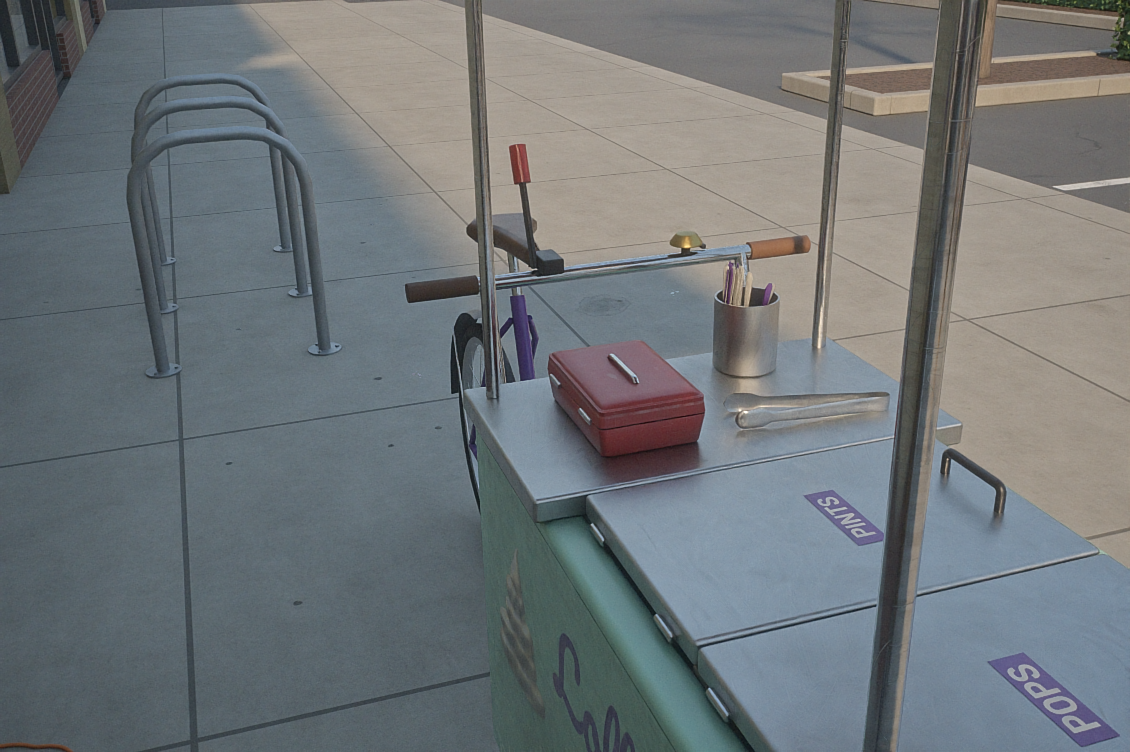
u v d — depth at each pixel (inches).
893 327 175.35
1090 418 143.51
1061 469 131.01
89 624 106.71
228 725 93.02
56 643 104.04
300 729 92.37
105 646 103.45
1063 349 165.35
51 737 92.15
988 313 180.24
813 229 228.19
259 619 106.85
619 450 55.83
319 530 121.92
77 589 112.30
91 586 112.75
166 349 163.86
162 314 188.76
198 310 190.24
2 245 230.68
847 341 170.26
